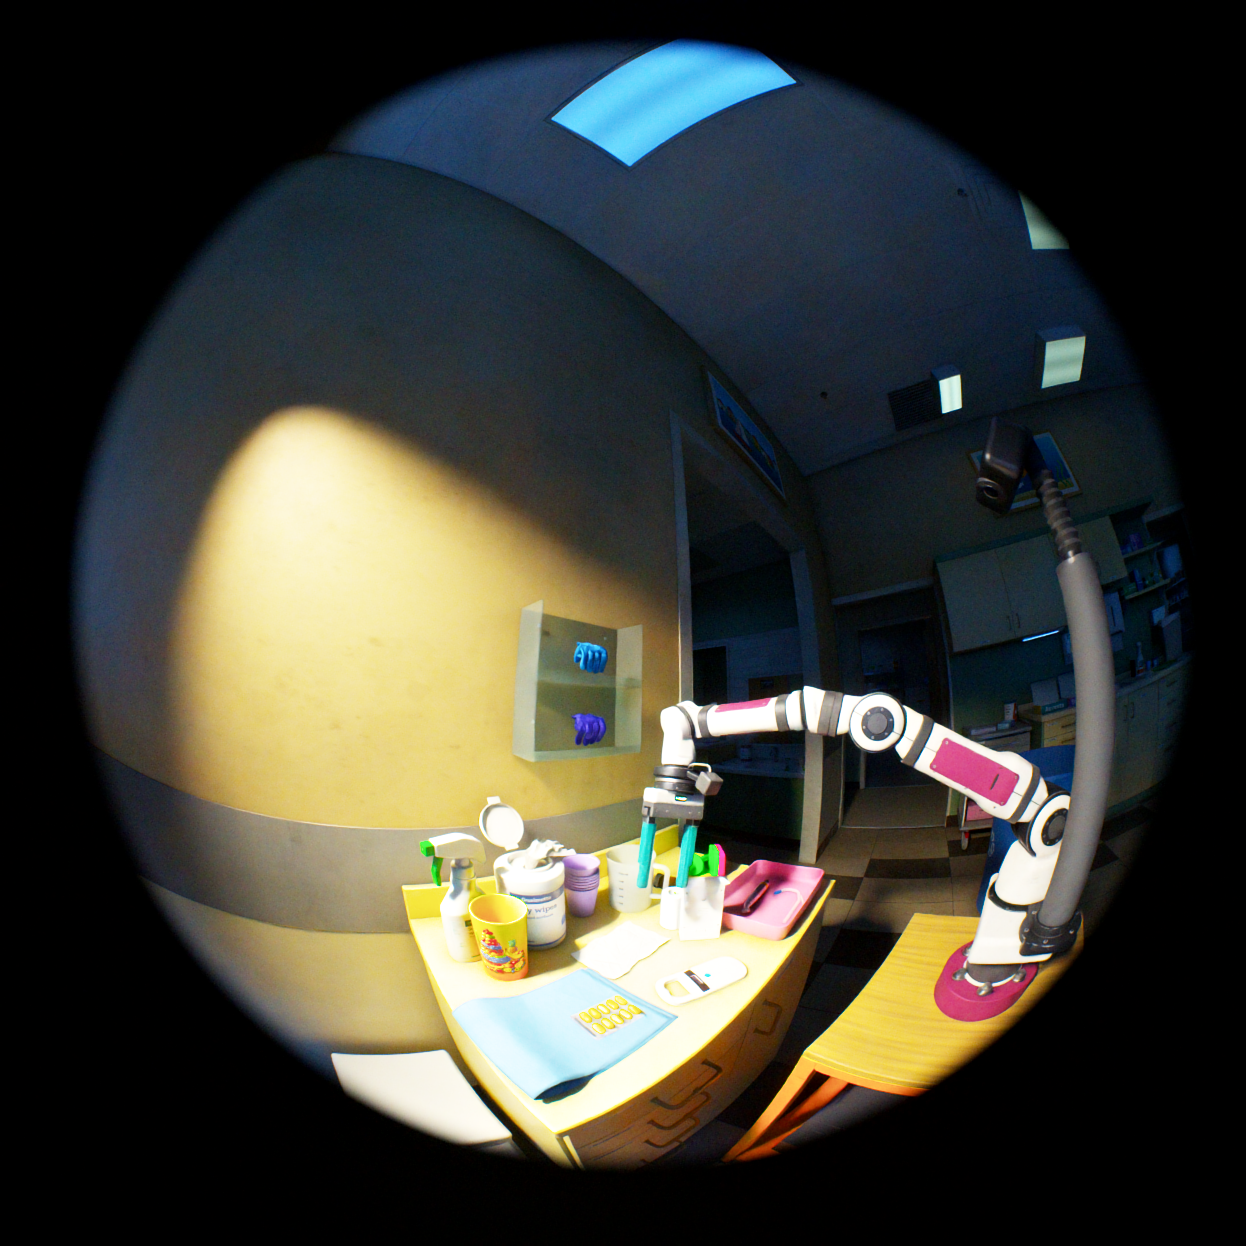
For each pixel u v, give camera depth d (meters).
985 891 0.529
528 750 0.594
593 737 0.617
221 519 0.242
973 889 0.679
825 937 0.884
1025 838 0.123
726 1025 0.165
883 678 5.917
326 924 0.207
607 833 0.666
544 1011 0.189
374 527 0.461
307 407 0.356
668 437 1.219
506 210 0.797
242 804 0.195
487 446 0.652
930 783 2.576
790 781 2.221
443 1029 0.211
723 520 2.618
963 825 1.178
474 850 0.352
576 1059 0.112
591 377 0.960
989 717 1.513
